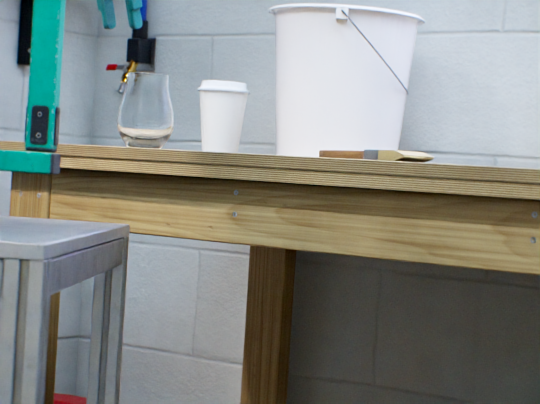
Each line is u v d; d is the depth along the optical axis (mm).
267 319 2625
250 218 1845
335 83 2271
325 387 2648
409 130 2547
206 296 2827
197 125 2850
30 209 2094
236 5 2794
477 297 2457
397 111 2330
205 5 2843
